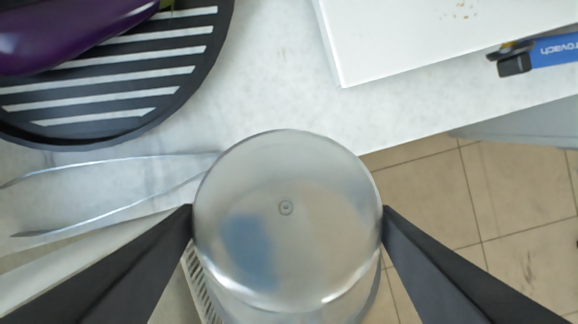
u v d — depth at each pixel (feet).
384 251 3.913
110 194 1.203
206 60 1.147
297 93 1.162
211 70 1.158
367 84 1.157
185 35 1.139
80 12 0.998
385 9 0.937
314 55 1.150
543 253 3.898
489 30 0.940
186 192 1.199
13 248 1.225
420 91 1.158
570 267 3.911
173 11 1.140
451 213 3.862
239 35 1.145
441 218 3.869
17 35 0.975
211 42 1.140
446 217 3.867
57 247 1.941
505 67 1.039
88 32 1.026
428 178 3.826
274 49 1.149
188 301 3.467
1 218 1.215
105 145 1.108
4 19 0.971
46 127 1.173
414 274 0.289
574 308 3.959
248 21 1.141
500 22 0.938
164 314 2.918
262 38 1.146
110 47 1.145
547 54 1.081
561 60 1.085
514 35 0.941
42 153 1.191
